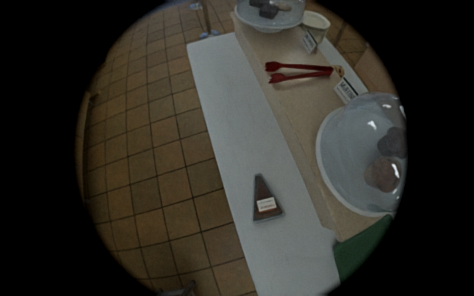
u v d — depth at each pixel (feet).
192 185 4.478
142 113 5.341
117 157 4.828
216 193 4.388
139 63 6.231
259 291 1.241
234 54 2.147
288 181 1.558
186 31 6.807
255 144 1.696
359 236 1.340
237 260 3.813
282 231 1.411
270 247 1.369
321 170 0.992
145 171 4.649
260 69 1.600
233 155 1.663
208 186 4.456
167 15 7.546
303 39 1.634
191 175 4.573
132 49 6.644
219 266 3.772
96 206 4.302
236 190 1.546
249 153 1.665
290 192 1.523
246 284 3.604
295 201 1.494
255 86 1.946
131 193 4.443
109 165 4.746
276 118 1.753
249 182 1.567
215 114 1.832
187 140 4.938
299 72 1.514
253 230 1.423
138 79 5.903
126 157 4.824
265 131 1.742
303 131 1.304
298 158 1.503
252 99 1.884
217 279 3.661
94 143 5.037
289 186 1.542
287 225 1.426
